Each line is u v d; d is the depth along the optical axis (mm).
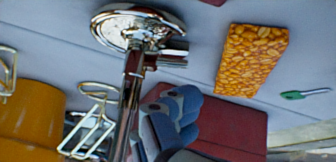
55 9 232
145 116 103
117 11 193
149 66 217
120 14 194
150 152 86
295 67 252
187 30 227
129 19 204
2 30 284
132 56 217
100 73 348
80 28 254
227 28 215
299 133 3043
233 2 187
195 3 194
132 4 192
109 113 532
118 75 344
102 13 199
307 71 255
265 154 352
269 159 4762
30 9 238
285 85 290
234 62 232
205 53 257
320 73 254
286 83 285
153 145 86
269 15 192
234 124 350
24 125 380
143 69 218
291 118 382
